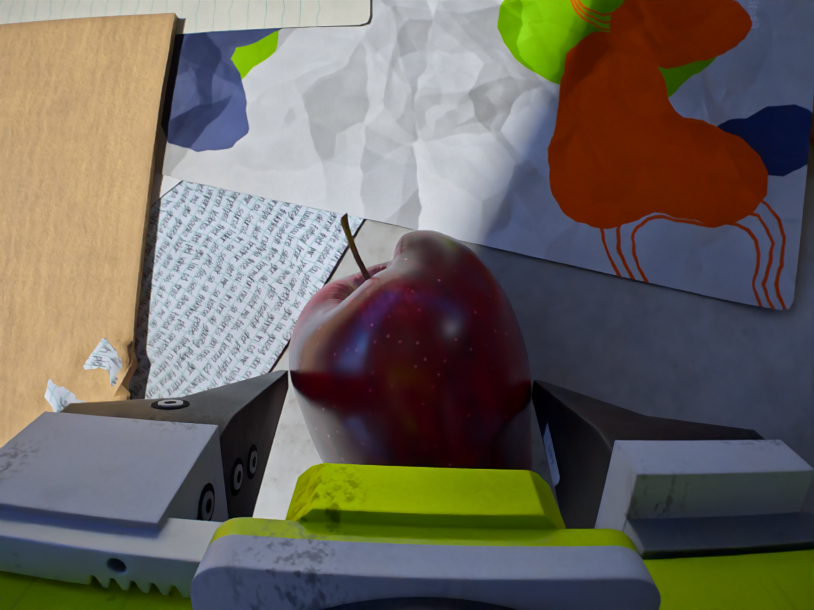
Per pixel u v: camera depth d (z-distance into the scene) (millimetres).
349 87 217
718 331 209
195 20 220
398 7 223
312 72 218
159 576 67
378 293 135
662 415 204
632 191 215
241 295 206
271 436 139
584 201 214
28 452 83
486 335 138
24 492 73
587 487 110
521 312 209
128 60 213
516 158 215
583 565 55
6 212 205
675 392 206
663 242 212
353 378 131
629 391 205
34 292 200
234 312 205
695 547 83
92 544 67
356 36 220
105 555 66
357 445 136
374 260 210
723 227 213
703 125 219
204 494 89
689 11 226
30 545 66
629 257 211
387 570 54
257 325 205
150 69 213
